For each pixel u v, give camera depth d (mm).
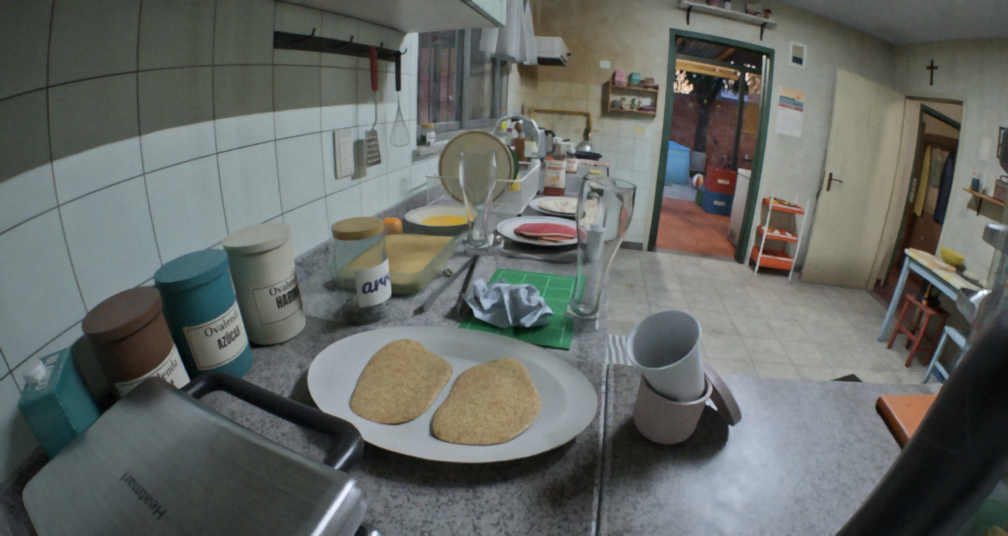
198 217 493
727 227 4809
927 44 1790
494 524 326
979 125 1408
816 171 3058
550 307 714
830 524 286
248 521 180
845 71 2396
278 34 560
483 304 681
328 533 195
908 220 3695
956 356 1726
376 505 331
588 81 3215
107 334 252
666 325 419
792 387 507
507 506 346
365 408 430
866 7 1838
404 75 1085
